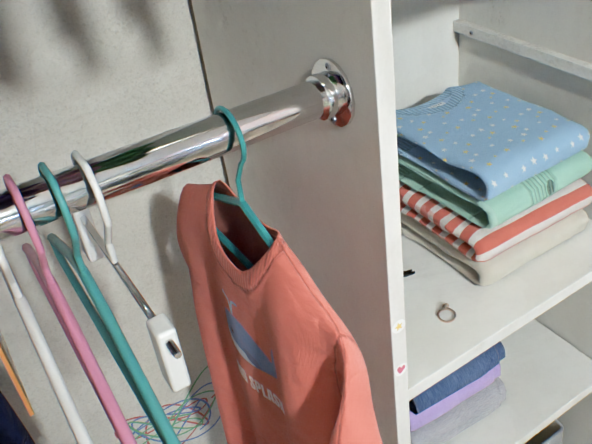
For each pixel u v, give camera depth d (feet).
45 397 2.926
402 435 2.469
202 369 3.392
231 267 1.938
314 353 1.735
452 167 2.763
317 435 1.885
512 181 2.576
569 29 2.815
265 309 1.823
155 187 2.819
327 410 1.844
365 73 1.731
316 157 2.147
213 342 2.463
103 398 1.474
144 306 1.571
